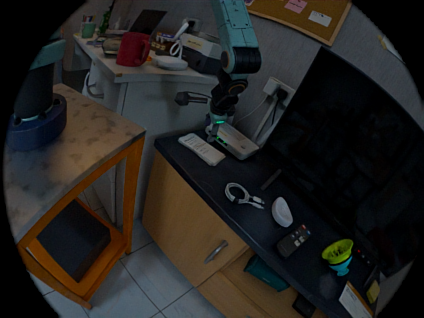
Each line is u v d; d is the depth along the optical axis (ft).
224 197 1.678
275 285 1.920
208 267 1.997
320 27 1.627
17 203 0.496
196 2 2.592
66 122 1.009
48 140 0.815
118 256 2.082
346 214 1.655
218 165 1.988
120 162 1.976
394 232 1.280
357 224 1.584
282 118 1.868
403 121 1.045
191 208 1.857
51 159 0.770
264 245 1.439
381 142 1.263
